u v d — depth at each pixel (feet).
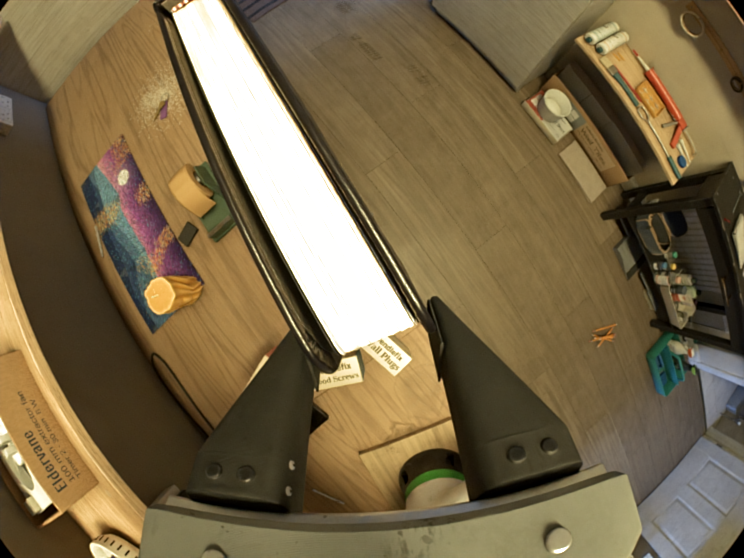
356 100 4.731
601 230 4.698
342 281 0.352
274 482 0.217
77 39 1.837
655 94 2.550
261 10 4.629
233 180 0.336
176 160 2.090
